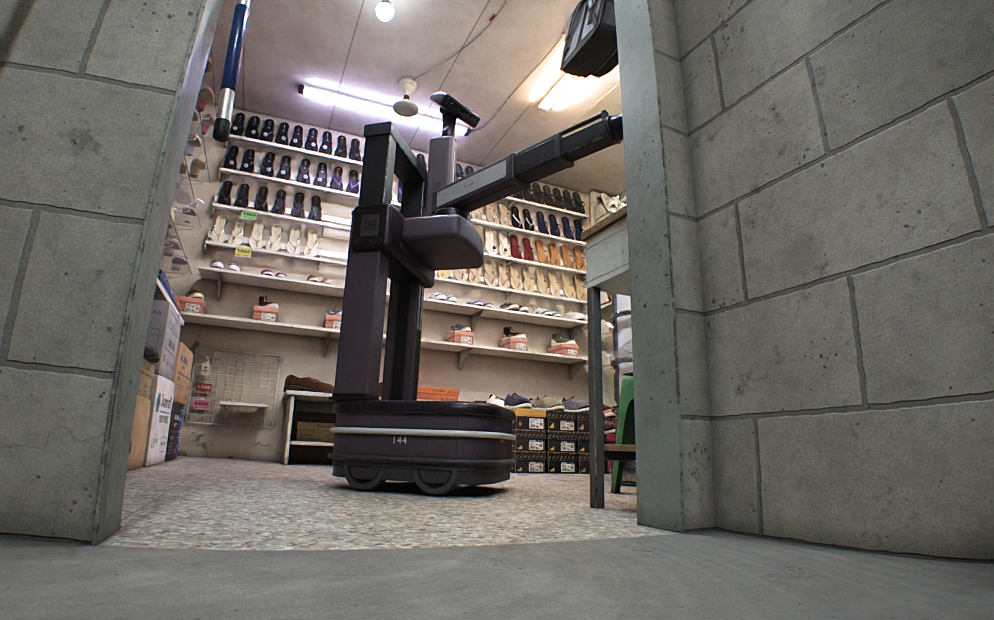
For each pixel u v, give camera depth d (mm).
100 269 647
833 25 828
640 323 1104
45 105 654
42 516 563
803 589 516
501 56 2992
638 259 1137
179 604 411
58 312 617
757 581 560
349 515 1024
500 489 1785
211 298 3215
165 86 728
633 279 1144
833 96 824
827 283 809
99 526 587
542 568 633
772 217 924
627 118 1237
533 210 4338
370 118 3625
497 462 1527
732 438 947
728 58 1060
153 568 512
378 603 466
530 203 4197
